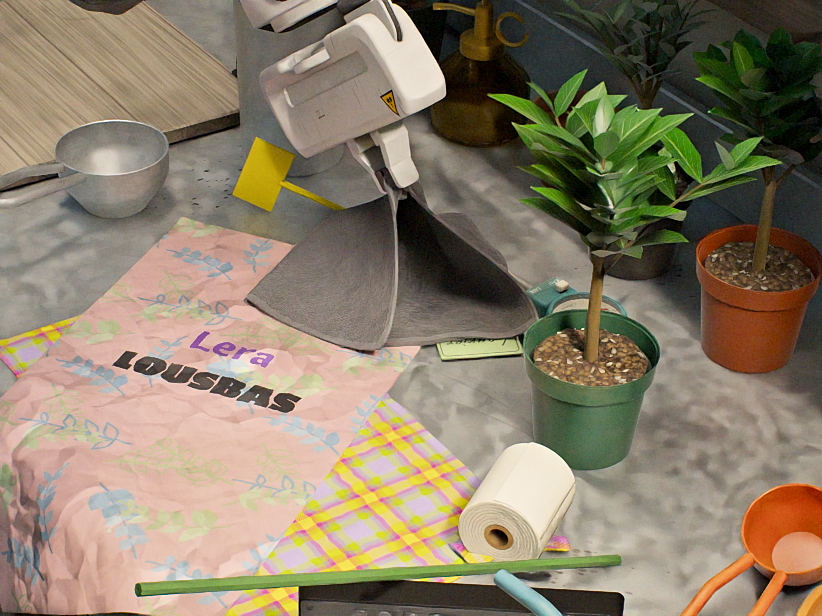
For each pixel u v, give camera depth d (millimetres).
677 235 1201
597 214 1200
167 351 1380
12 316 1416
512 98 1201
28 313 1420
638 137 1177
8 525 1294
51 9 1814
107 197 1501
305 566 1194
